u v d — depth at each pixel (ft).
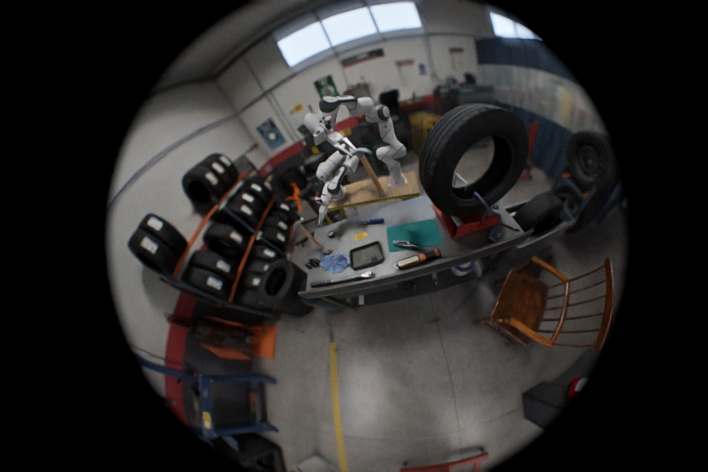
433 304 4.592
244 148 7.903
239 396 3.344
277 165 11.211
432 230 3.076
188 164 4.064
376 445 2.193
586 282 2.243
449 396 2.724
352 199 4.699
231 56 3.611
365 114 2.784
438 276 4.595
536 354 2.278
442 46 5.026
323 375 4.112
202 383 1.928
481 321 3.322
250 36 2.946
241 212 5.427
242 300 4.697
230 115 6.465
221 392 2.763
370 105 2.467
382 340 4.411
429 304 4.638
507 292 2.870
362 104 2.333
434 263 2.399
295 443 2.348
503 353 2.848
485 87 5.415
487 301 3.963
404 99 8.344
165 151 2.713
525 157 1.582
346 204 4.639
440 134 1.647
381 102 8.215
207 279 3.370
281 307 4.607
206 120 4.705
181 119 3.104
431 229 3.099
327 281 3.065
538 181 5.613
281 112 8.012
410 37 4.788
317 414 3.191
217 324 4.251
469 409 2.240
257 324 6.181
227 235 4.559
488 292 4.108
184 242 2.951
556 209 2.321
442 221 3.095
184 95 2.686
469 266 3.909
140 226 1.526
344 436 2.550
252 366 4.775
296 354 4.819
